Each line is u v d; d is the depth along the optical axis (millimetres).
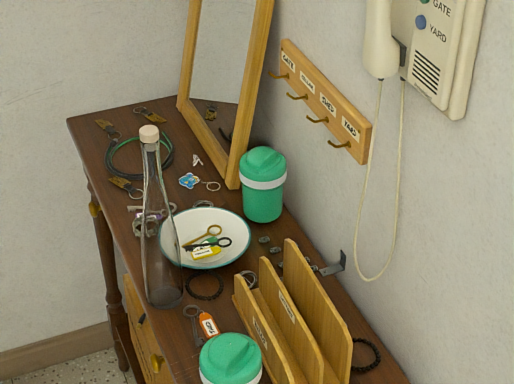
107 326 2313
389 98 1117
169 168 1653
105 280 2068
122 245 1465
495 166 923
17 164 1900
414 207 1125
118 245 1474
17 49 1736
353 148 1224
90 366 2308
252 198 1469
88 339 2306
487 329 1023
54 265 2120
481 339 1042
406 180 1128
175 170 1648
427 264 1129
